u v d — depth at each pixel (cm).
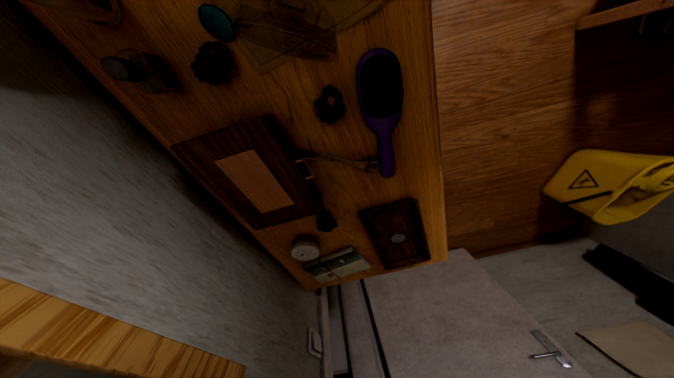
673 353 115.2
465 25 94.7
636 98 124.0
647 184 115.4
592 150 137.5
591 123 131.6
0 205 18.8
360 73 31.3
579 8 94.7
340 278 68.6
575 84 115.6
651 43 106.4
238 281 44.1
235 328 38.3
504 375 116.9
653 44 106.8
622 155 123.4
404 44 30.9
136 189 31.3
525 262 189.1
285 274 65.6
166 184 36.7
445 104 115.7
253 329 42.6
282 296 58.5
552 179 156.3
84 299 21.4
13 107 22.2
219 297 37.7
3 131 20.8
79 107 28.4
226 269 42.2
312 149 39.8
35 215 20.6
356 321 168.3
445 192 155.8
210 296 36.0
